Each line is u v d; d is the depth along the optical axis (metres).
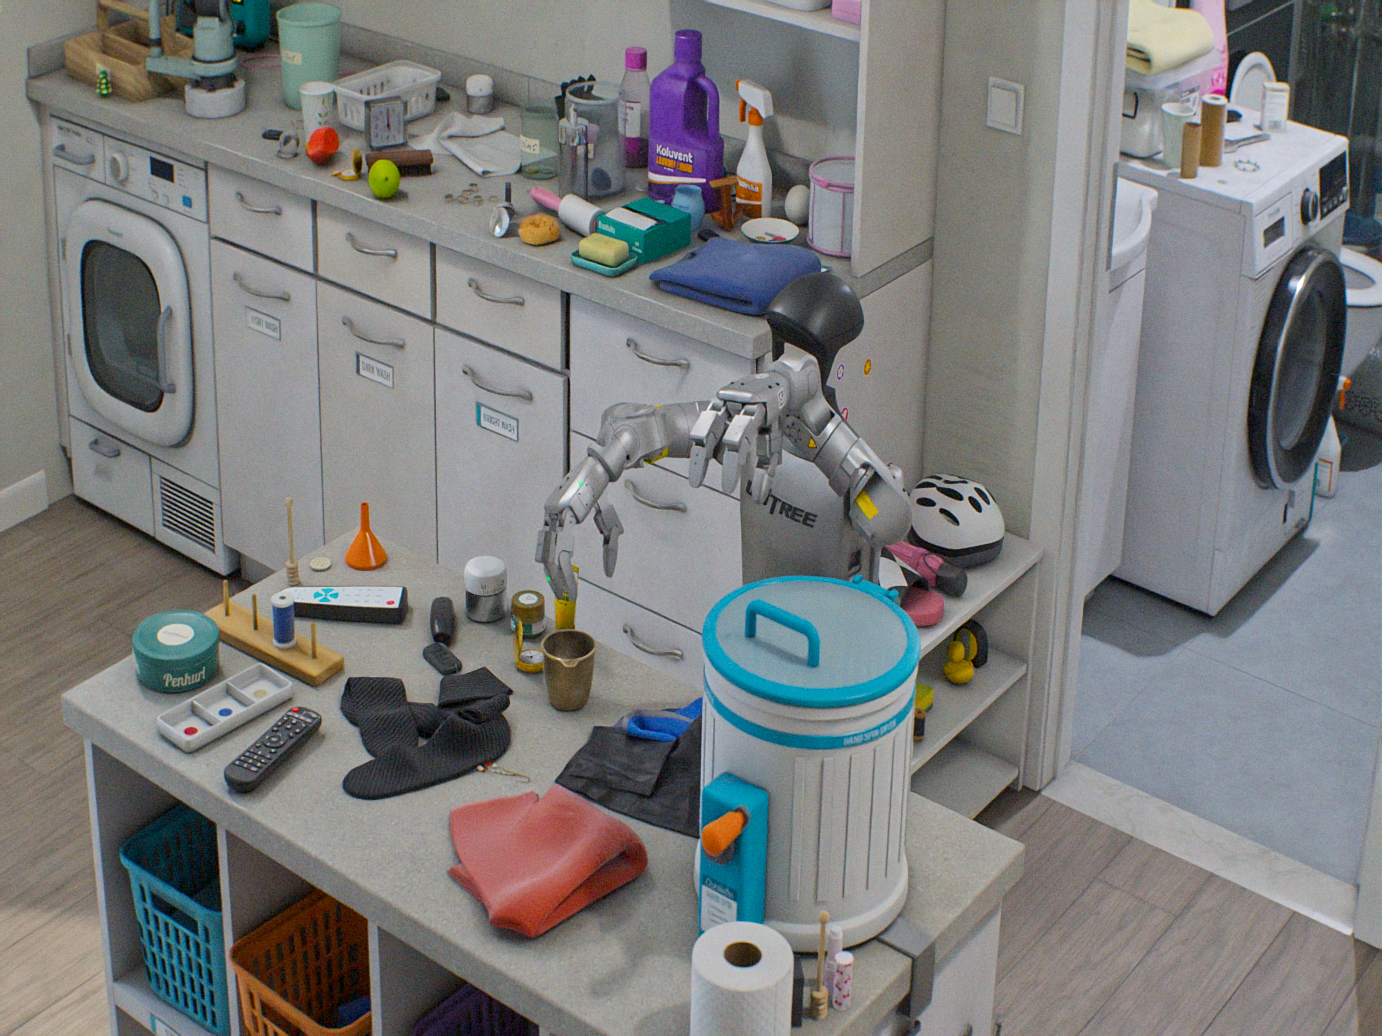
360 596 3.329
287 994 3.160
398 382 4.888
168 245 5.264
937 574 4.482
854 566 3.288
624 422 3.151
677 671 4.588
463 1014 2.969
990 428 4.727
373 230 4.816
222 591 5.476
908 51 4.442
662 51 5.011
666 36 4.993
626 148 4.946
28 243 5.574
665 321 4.339
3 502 5.677
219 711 3.096
